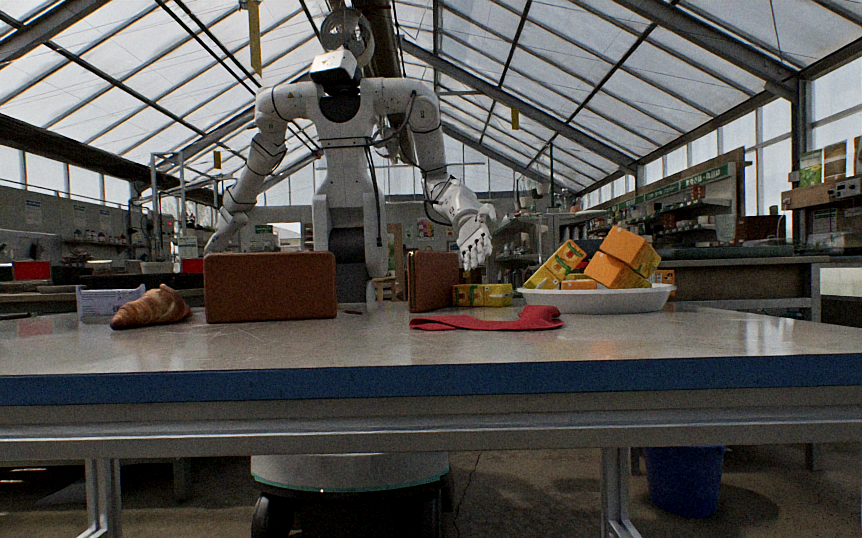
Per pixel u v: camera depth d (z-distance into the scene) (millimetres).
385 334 498
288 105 1262
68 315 915
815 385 325
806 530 1280
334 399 344
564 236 4326
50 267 1747
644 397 338
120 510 1050
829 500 1434
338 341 458
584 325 522
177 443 348
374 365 334
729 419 345
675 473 1365
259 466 1209
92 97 5026
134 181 6817
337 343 445
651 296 634
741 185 4462
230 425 357
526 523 1362
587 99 5796
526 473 1694
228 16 5018
